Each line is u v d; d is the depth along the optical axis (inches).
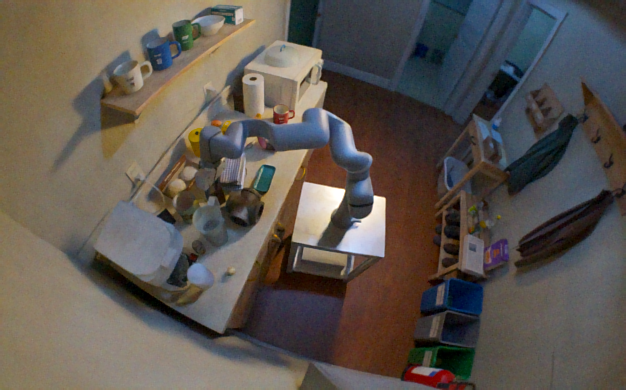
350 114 111.44
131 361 9.82
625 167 18.98
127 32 22.34
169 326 25.92
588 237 27.31
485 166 64.74
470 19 97.37
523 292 41.92
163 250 23.66
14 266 7.44
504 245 52.54
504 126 72.24
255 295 59.34
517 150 61.93
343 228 48.61
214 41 31.99
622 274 15.42
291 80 50.13
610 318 14.43
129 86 23.00
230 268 34.55
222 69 49.41
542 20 95.71
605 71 23.00
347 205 43.03
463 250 60.76
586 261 26.01
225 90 52.36
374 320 65.17
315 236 47.44
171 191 39.60
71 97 18.64
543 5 43.75
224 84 53.06
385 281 72.08
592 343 15.90
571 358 18.92
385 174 94.75
